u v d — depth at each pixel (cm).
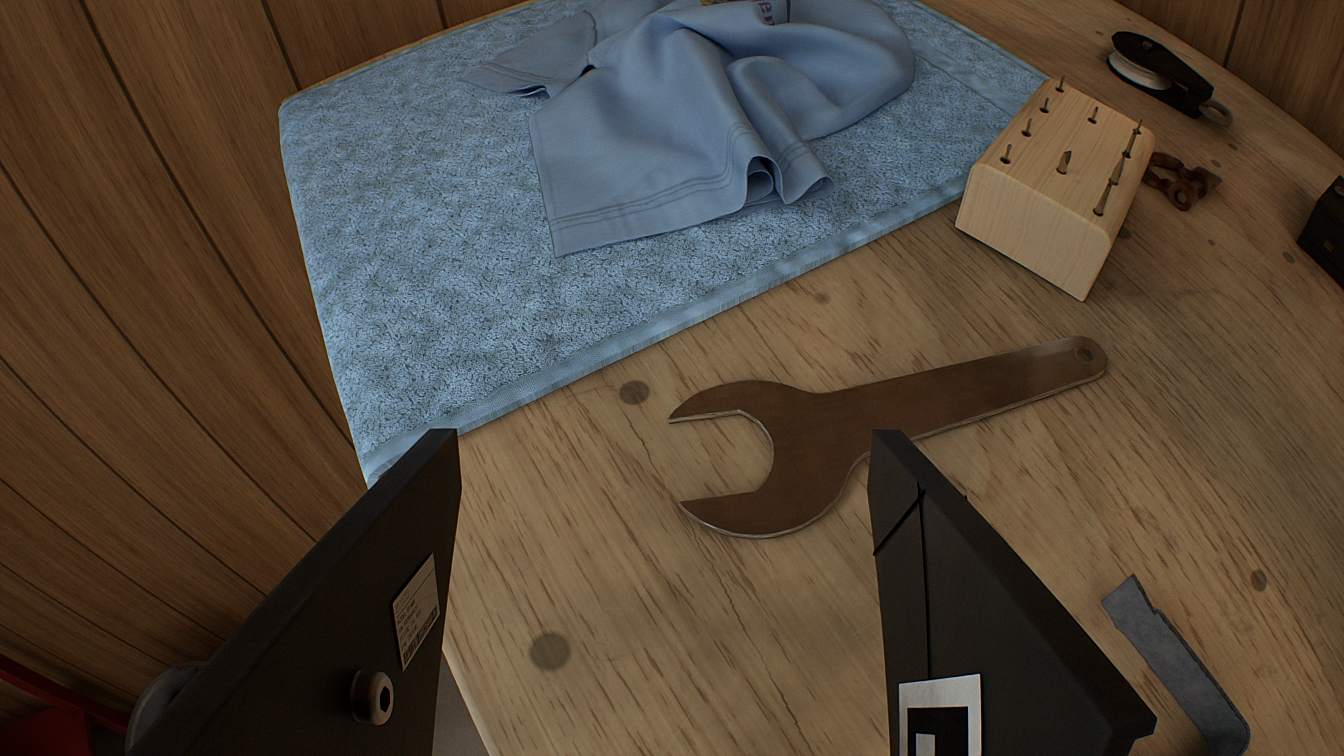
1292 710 14.7
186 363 67.2
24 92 39.6
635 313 28.0
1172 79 34.0
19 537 67.4
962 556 7.1
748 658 19.9
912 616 8.5
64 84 41.6
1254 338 24.0
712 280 28.6
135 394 65.9
